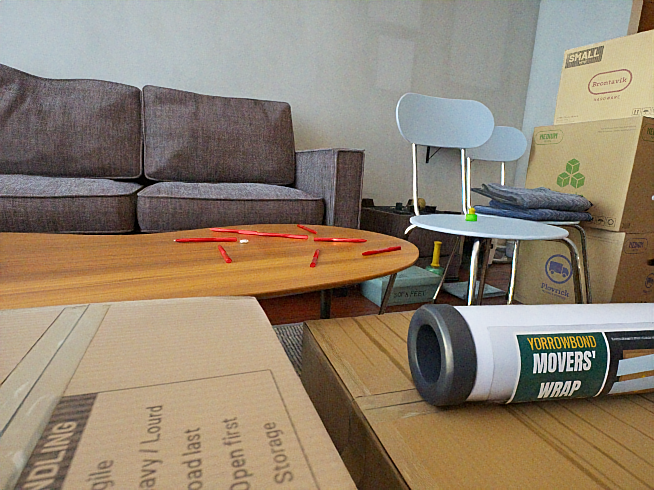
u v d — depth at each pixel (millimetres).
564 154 1577
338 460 224
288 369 324
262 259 741
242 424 251
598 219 1450
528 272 1767
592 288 1491
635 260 1433
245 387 293
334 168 1590
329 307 1135
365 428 391
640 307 457
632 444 370
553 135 1624
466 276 2253
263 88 2244
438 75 2653
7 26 1757
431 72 2627
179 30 2020
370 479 380
